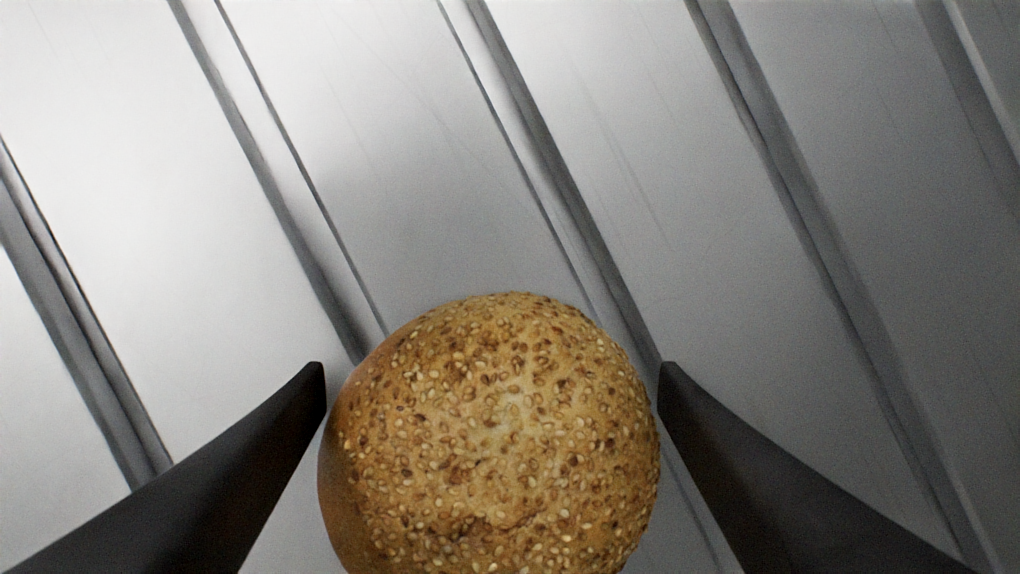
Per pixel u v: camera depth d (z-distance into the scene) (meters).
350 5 0.152
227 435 0.106
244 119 0.161
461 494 0.118
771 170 0.175
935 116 0.168
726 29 0.166
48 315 0.145
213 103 0.149
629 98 0.159
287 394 0.123
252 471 0.100
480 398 0.119
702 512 0.172
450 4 0.167
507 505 0.118
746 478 0.096
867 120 0.166
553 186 0.169
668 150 0.160
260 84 0.150
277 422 0.113
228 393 0.148
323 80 0.151
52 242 0.156
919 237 0.167
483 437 0.118
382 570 0.124
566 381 0.124
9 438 0.143
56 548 0.077
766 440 0.106
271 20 0.150
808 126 0.164
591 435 0.122
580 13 0.158
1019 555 0.168
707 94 0.161
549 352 0.125
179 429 0.147
